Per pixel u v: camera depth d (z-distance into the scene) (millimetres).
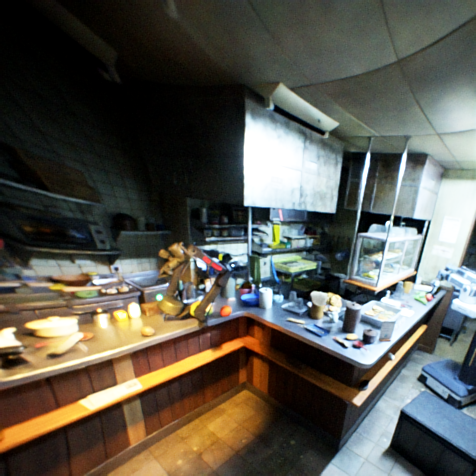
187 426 2125
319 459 2002
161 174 2249
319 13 1030
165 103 1946
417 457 2004
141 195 2830
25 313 2148
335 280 4569
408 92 1351
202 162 1907
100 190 2603
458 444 1752
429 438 1894
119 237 2789
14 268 2110
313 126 1827
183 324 1753
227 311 1884
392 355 2264
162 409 1898
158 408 1867
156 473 1757
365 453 2100
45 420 1386
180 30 1351
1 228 2291
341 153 2459
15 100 2360
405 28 1043
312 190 2299
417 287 3278
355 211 4386
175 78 1755
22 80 2376
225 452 1954
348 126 1946
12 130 2356
